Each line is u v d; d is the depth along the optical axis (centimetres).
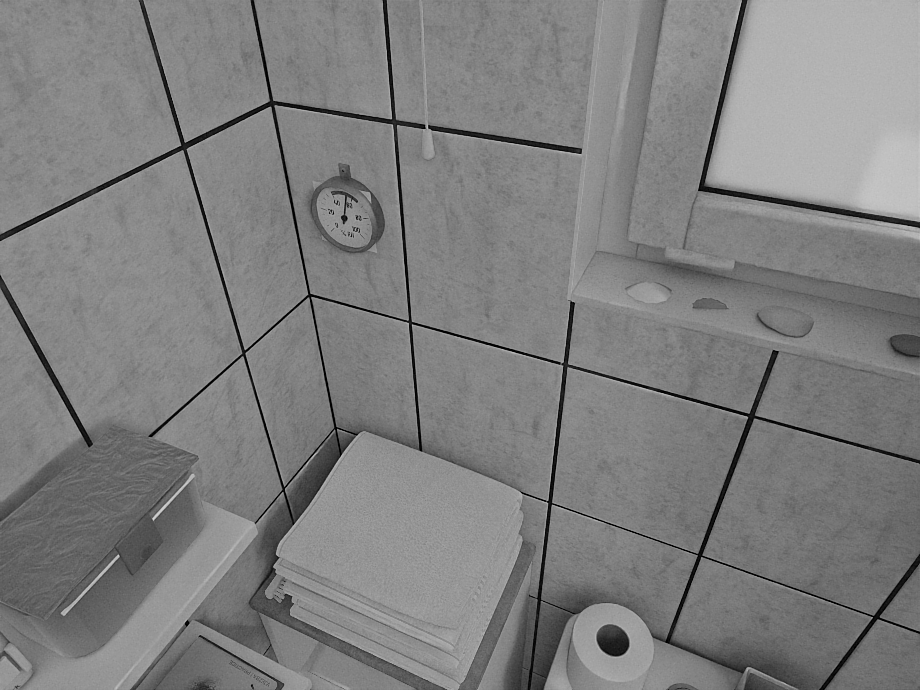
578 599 101.5
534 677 123.1
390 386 90.6
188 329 67.9
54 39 47.9
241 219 71.0
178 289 65.2
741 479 73.4
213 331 71.4
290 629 100.2
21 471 54.4
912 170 58.3
